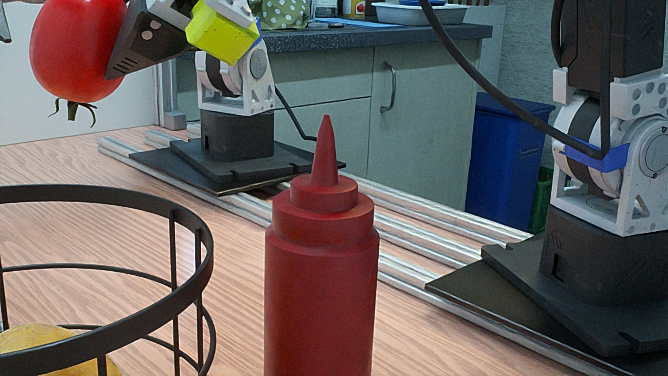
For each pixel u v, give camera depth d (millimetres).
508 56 3176
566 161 528
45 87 405
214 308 570
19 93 1021
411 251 702
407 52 1985
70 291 589
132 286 603
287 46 1627
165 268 640
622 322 501
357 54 1848
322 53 1760
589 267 519
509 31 3148
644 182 495
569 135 515
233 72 822
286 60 1685
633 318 507
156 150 933
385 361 504
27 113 1037
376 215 745
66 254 661
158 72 1148
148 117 1181
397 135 2048
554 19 484
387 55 1930
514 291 563
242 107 858
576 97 521
